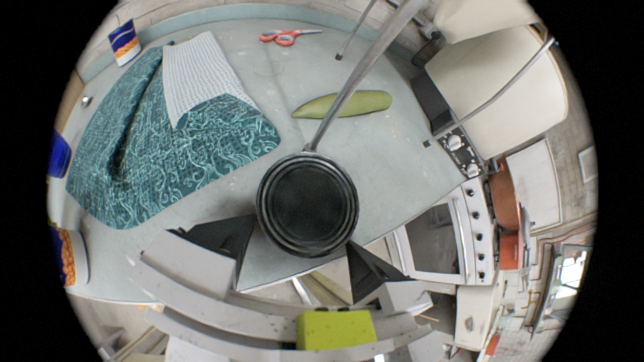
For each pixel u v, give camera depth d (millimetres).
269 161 148
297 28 261
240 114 129
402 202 198
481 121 206
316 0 231
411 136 258
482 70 140
